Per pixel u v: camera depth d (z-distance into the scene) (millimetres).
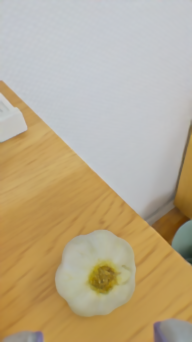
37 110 435
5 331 162
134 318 163
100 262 151
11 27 336
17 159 255
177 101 687
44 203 221
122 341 155
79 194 225
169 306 166
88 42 418
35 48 371
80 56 424
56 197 224
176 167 950
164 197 1060
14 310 170
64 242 197
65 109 471
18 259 191
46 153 258
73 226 205
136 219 206
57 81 426
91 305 147
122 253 155
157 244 192
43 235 202
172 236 1094
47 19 358
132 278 159
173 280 175
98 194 223
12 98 322
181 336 80
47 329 162
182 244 910
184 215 1153
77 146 550
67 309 168
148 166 808
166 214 1161
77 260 149
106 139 597
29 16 341
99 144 592
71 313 167
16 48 355
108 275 148
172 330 83
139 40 481
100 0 388
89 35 412
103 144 601
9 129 264
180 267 181
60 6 358
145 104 609
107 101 525
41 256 192
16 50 357
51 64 401
